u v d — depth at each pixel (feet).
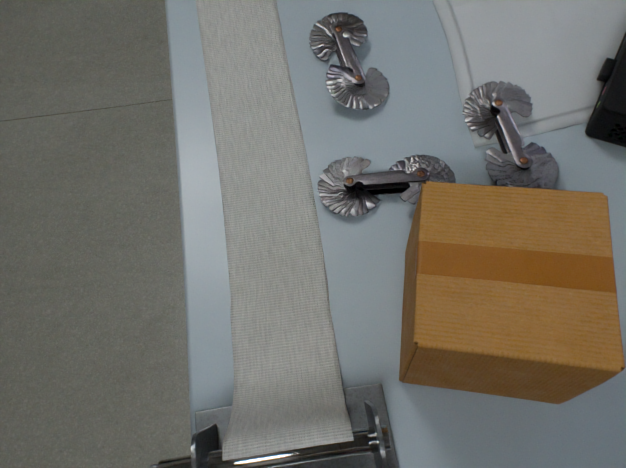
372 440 1.164
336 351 1.446
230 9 1.917
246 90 1.787
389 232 1.570
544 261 1.151
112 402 4.259
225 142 1.717
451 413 1.378
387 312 1.482
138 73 5.443
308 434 1.180
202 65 1.838
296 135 1.711
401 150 1.669
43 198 4.974
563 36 1.781
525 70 1.744
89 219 4.867
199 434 1.196
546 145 1.644
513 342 1.093
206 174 1.680
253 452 1.165
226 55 1.845
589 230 1.171
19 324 4.543
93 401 4.272
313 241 1.572
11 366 4.417
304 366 1.433
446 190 1.227
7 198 4.994
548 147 1.641
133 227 4.812
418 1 1.880
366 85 1.745
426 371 1.271
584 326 1.097
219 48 1.857
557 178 1.601
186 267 1.569
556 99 1.697
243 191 1.647
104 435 4.173
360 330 1.468
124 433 4.168
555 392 1.255
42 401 4.299
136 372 4.332
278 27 1.875
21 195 4.998
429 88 1.747
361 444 1.163
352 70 1.758
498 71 1.750
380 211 1.597
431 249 1.176
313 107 1.749
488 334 1.101
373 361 1.436
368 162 1.610
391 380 1.415
